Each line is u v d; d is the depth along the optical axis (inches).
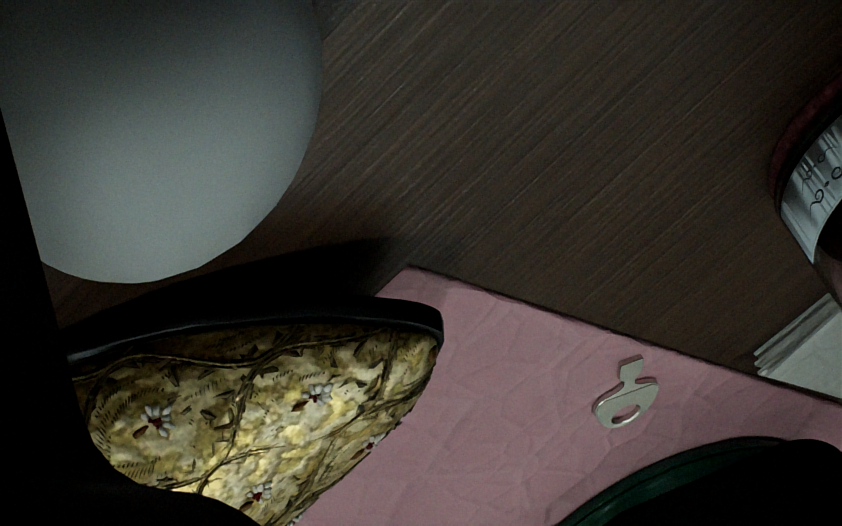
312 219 16.34
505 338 19.36
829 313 21.52
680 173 18.15
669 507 4.93
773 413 23.66
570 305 19.39
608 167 17.55
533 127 16.54
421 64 15.20
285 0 11.52
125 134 11.10
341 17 14.34
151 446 15.71
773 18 16.65
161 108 11.07
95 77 11.00
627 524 4.99
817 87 17.87
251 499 16.61
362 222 16.68
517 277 18.51
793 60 17.33
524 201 17.45
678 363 21.45
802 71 17.54
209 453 15.92
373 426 16.85
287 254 16.62
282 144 11.73
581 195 17.76
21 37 11.19
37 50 11.11
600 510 23.38
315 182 15.92
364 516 21.40
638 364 20.89
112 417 15.68
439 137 16.10
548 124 16.59
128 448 15.67
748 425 23.65
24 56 11.17
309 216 16.29
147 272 12.13
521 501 22.78
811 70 17.59
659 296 20.00
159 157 11.20
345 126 15.46
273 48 11.37
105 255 11.81
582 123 16.79
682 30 16.25
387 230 16.94
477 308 18.65
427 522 22.20
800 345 21.64
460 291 18.27
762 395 23.09
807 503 4.64
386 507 21.44
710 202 18.82
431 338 16.58
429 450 20.72
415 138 15.98
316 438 16.44
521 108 16.24
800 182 17.98
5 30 11.30
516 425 21.06
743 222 19.42
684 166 18.07
